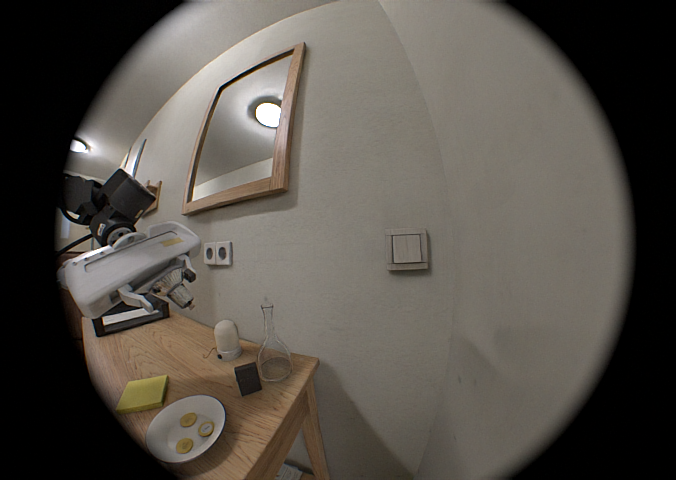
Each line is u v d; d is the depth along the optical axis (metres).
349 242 0.308
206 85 0.534
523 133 0.086
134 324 0.253
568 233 0.062
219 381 0.188
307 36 0.390
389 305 0.285
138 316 0.303
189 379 0.170
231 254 0.374
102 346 0.129
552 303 0.072
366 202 0.305
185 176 0.470
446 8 0.090
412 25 0.199
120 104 0.485
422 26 0.168
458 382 0.194
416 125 0.289
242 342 0.327
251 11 0.365
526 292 0.102
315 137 0.339
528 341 0.089
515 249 0.119
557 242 0.072
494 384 0.116
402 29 0.257
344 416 0.288
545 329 0.074
